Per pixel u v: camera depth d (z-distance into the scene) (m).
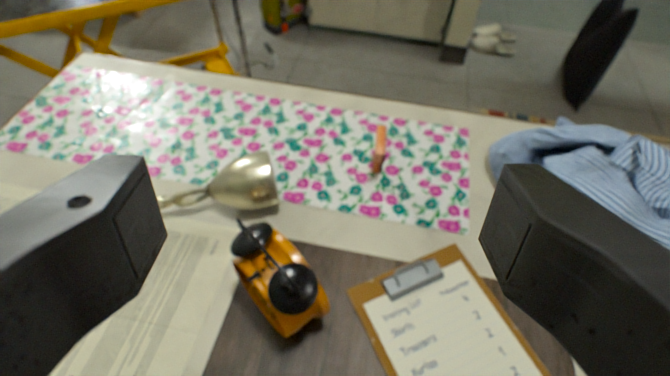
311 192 0.581
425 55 2.092
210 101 0.698
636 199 0.444
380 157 0.545
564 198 0.082
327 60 2.033
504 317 0.471
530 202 0.081
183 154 0.619
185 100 0.698
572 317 0.077
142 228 0.088
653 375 0.063
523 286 0.086
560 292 0.078
